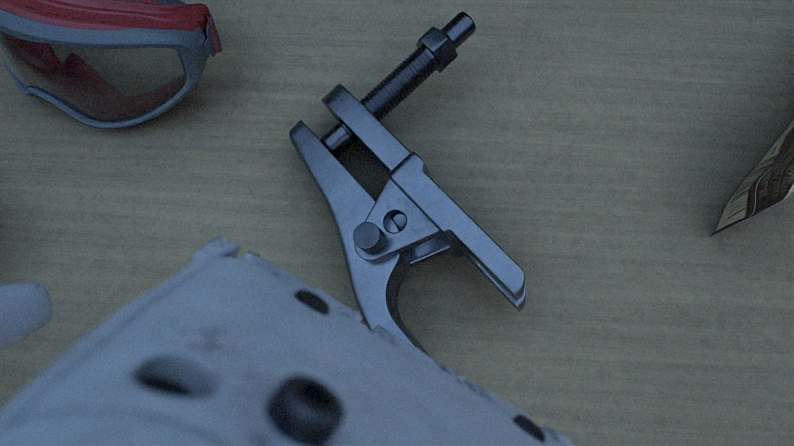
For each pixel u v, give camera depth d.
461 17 0.295
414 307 0.289
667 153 0.318
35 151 0.319
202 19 0.299
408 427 0.053
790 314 0.288
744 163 0.316
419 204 0.248
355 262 0.264
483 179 0.313
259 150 0.319
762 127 0.323
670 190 0.310
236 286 0.062
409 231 0.253
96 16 0.267
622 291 0.292
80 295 0.291
